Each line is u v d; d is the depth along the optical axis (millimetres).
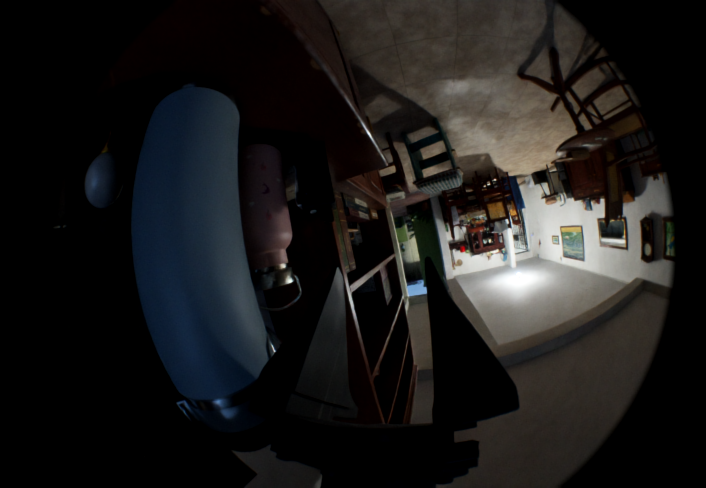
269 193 172
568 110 384
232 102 83
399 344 1037
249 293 92
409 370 1142
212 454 77
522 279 2954
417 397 1240
